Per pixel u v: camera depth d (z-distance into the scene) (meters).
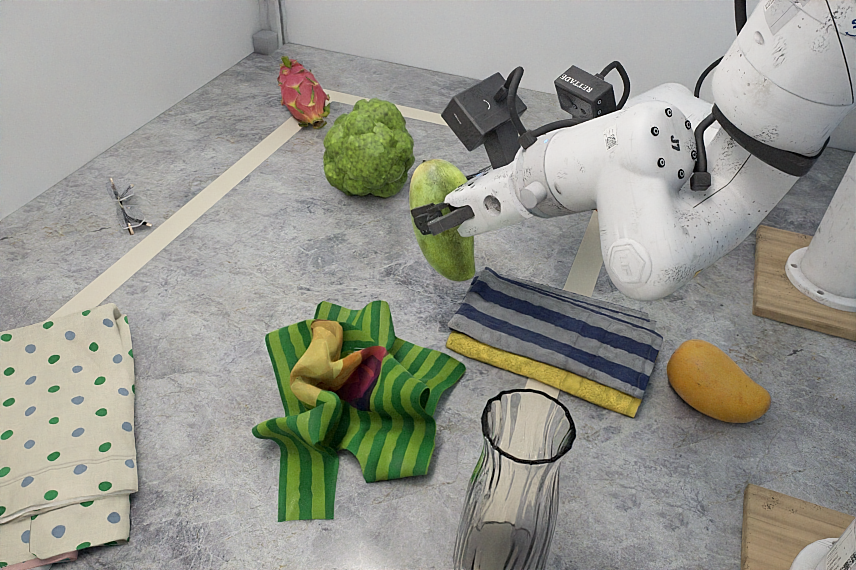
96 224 0.995
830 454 0.732
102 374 0.749
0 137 0.960
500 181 0.640
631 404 0.754
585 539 0.650
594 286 0.926
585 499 0.682
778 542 0.637
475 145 0.653
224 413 0.748
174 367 0.795
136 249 0.955
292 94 1.199
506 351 0.801
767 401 0.731
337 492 0.679
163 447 0.712
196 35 1.285
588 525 0.661
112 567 0.616
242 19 1.404
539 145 0.617
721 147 0.576
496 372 0.804
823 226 0.878
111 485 0.653
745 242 1.011
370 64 1.441
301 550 0.633
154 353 0.810
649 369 0.775
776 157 0.503
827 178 1.153
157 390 0.769
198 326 0.846
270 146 1.176
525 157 0.625
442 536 0.647
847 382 0.810
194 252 0.954
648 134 0.522
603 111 0.799
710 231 0.551
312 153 1.164
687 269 0.539
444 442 0.728
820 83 0.410
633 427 0.750
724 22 1.176
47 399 0.722
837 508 0.684
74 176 1.088
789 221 1.055
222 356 0.810
